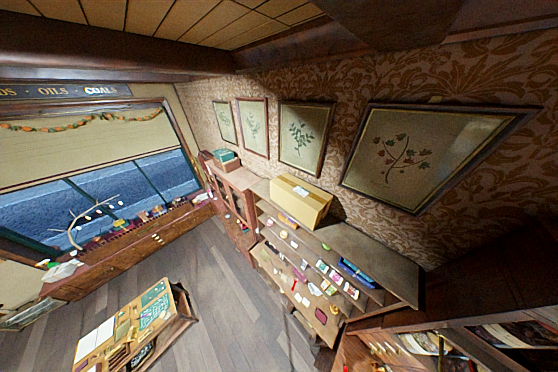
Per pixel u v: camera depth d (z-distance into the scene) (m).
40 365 1.538
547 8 0.256
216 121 1.584
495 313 0.352
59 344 1.663
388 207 0.621
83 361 1.122
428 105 0.406
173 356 1.571
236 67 0.911
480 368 0.505
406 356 0.708
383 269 0.644
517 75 0.311
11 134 1.416
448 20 0.206
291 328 1.736
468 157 0.404
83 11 0.393
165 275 2.264
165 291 1.504
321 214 0.794
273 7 0.395
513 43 0.302
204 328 1.751
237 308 1.905
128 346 1.169
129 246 2.164
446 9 0.173
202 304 1.948
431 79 0.400
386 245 0.748
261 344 1.632
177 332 1.591
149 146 2.269
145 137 2.186
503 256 0.399
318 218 0.783
